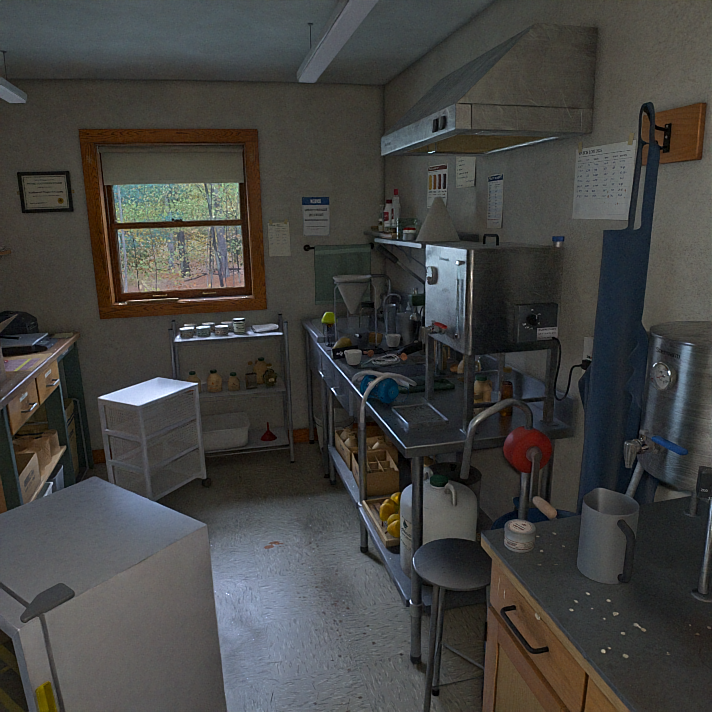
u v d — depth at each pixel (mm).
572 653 970
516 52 1618
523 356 2244
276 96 3557
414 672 2004
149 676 1273
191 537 1331
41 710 1060
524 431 1581
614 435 1533
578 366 1784
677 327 1136
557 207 1942
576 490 1958
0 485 1673
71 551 1258
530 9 1989
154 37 2572
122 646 1204
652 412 1124
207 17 2338
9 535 1323
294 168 3683
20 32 2408
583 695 986
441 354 2409
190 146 3549
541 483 2012
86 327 3600
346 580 2535
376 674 1999
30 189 3342
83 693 1136
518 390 2259
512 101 1648
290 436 3722
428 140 1876
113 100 3346
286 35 2612
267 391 3623
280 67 3183
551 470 1985
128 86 3347
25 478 2512
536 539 1269
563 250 1832
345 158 3744
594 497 1179
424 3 2238
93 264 3511
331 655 2093
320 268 3787
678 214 1429
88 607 1126
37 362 2800
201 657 1402
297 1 2191
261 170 3637
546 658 1099
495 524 1791
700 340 1031
